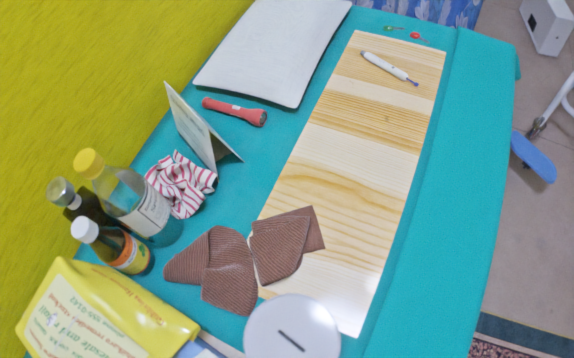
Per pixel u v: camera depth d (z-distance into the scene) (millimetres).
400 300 477
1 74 357
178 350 407
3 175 405
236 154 587
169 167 574
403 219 534
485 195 532
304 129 639
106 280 403
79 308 363
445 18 963
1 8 319
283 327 341
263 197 582
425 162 577
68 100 482
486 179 545
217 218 573
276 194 581
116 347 380
